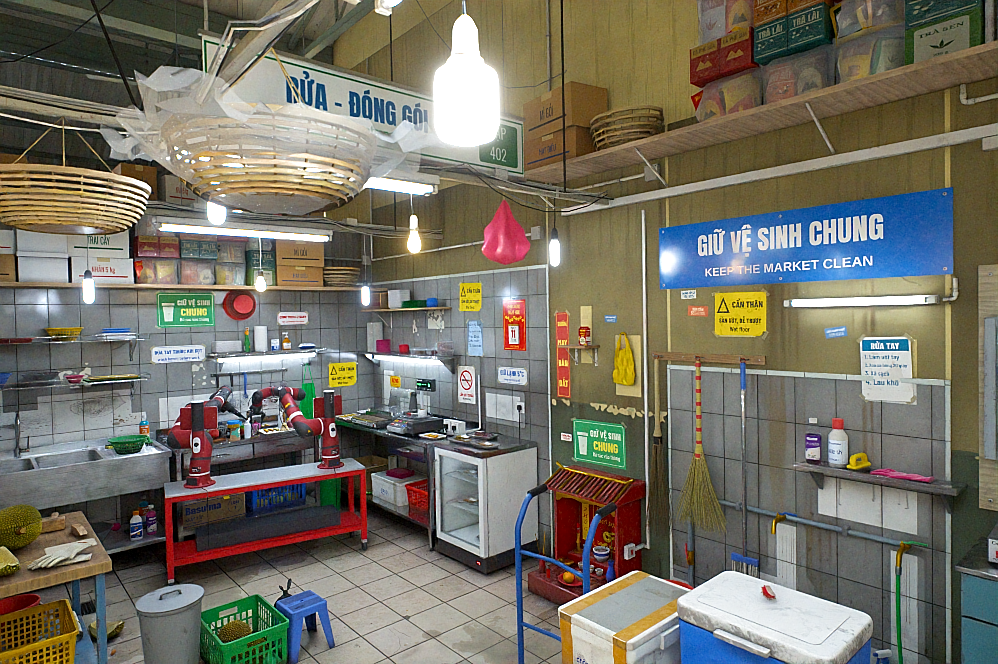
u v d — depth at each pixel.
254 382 5.666
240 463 5.585
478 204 5.101
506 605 3.855
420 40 5.669
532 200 4.615
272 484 4.459
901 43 2.613
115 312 4.932
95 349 4.843
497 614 3.742
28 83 11.566
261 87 2.481
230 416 5.526
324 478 4.648
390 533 5.182
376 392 6.463
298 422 4.745
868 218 2.900
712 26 3.213
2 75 11.239
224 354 5.297
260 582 4.266
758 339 3.325
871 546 2.928
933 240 2.708
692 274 3.612
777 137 3.215
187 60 12.678
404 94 2.932
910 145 2.725
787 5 2.884
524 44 4.630
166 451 4.621
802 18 2.825
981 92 2.568
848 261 2.971
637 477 3.957
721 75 3.167
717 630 1.549
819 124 2.868
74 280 4.475
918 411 2.766
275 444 5.185
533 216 4.612
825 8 2.766
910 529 2.803
